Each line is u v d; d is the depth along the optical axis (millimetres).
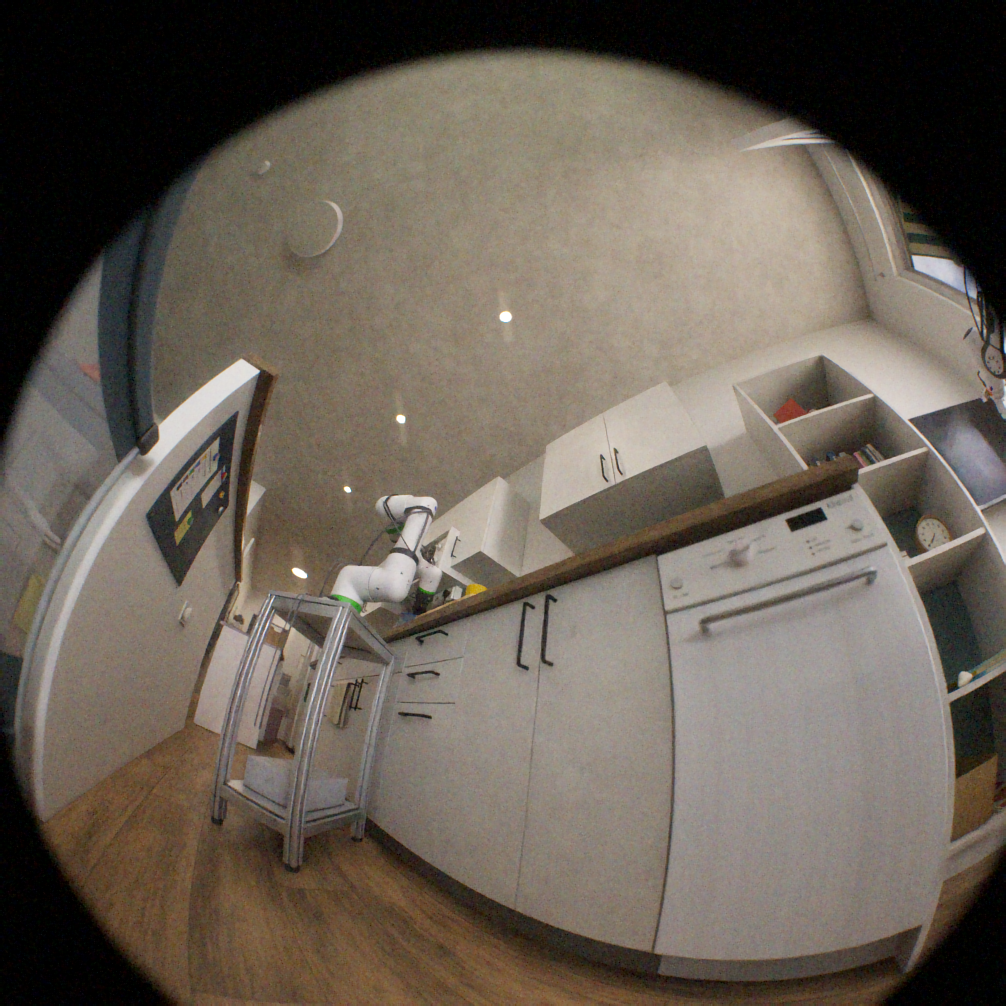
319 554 4036
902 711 176
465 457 2500
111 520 185
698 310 1184
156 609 473
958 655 255
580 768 497
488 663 796
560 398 1952
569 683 604
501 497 1917
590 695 560
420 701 932
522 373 1803
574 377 1793
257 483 2728
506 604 858
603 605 637
